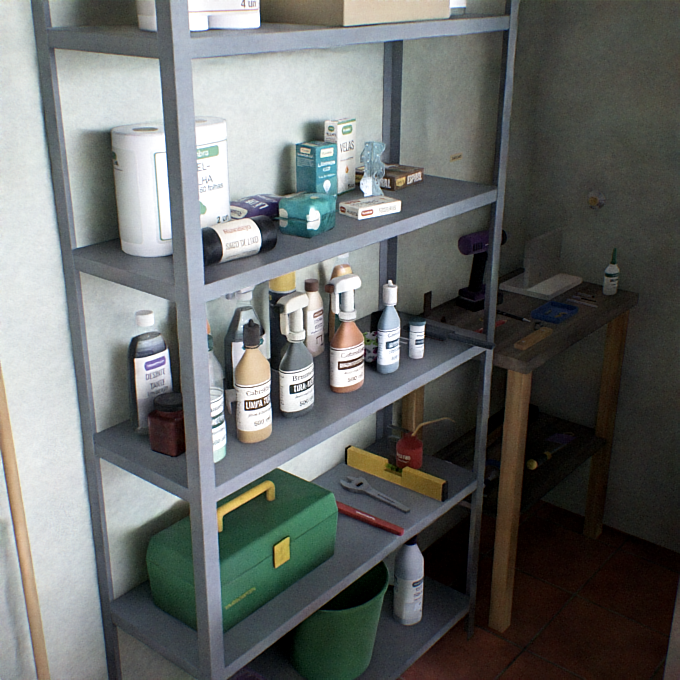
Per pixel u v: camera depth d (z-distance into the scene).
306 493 1.951
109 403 1.751
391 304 1.950
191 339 1.420
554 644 2.496
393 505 2.191
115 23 1.561
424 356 2.081
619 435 2.902
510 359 2.236
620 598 2.680
